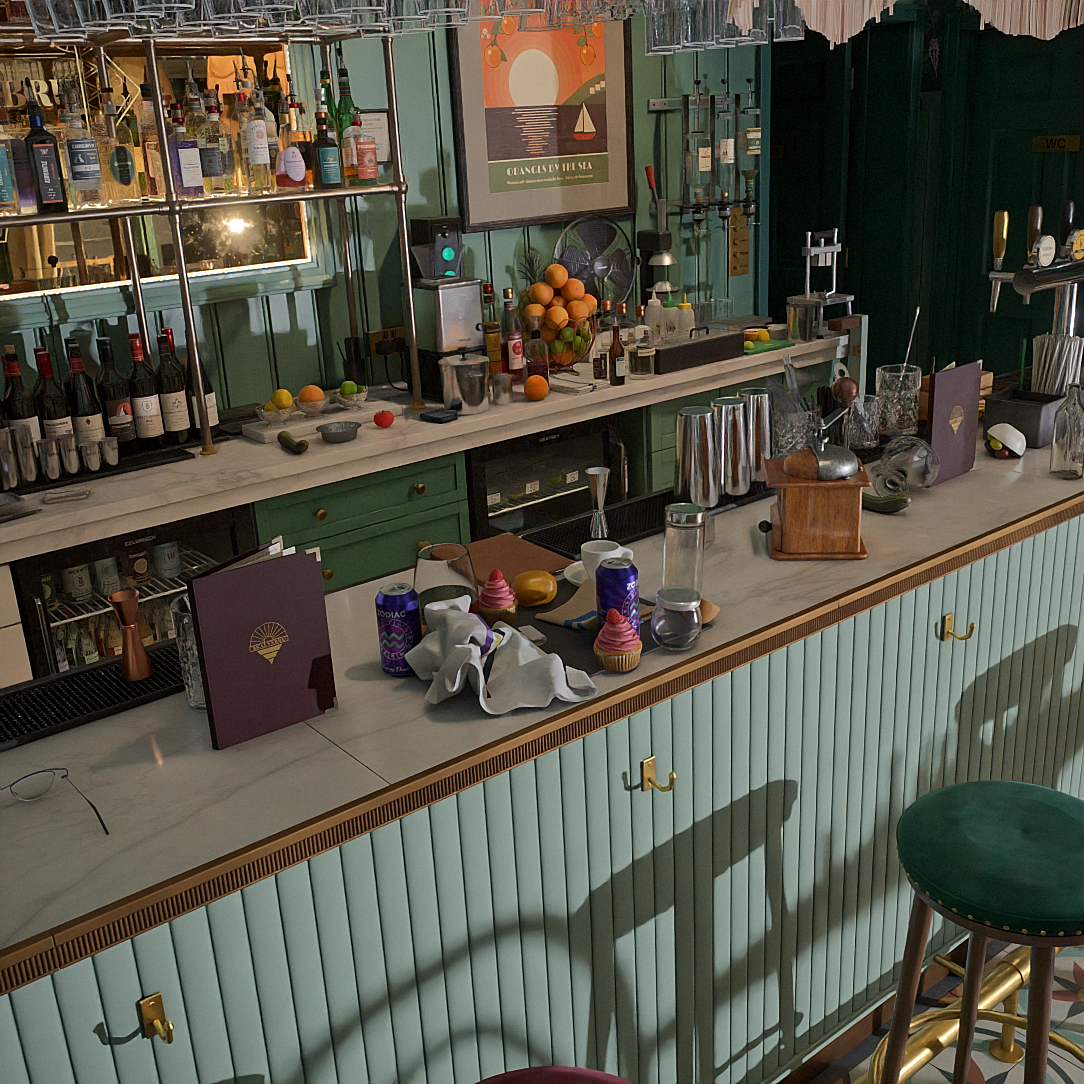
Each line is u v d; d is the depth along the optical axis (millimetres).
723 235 4889
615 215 4476
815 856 2051
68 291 3315
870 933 2229
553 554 2026
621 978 1790
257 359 3736
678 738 1744
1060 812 1747
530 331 3970
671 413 4016
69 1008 1230
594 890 1705
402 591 1601
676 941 1858
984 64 5304
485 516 3612
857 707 2021
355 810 1321
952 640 2170
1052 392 2607
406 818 1456
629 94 4391
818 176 5850
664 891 1806
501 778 1539
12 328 3237
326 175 3322
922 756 2196
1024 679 2376
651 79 4466
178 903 1207
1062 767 2580
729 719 1810
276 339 3760
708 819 1833
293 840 1278
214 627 1415
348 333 3914
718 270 4917
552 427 3670
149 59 2920
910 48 5349
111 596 1620
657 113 4521
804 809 1993
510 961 1628
